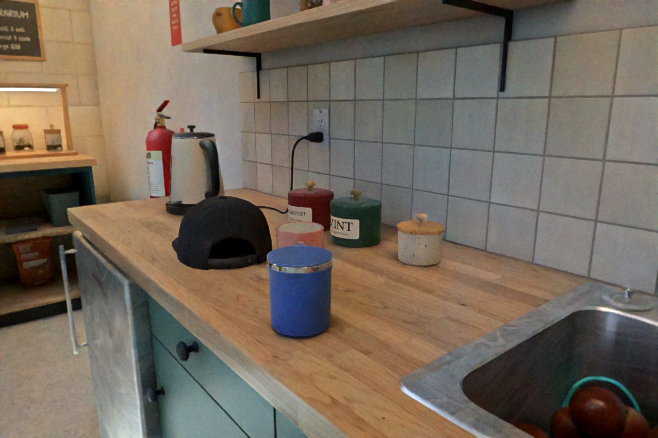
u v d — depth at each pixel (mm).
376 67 1135
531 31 838
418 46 1039
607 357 694
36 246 2914
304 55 1362
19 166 2451
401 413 456
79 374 2161
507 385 586
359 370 531
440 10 861
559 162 825
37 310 2715
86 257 1259
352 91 1212
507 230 925
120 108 2849
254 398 659
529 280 808
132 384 1059
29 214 3045
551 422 642
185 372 877
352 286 782
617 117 742
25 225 2746
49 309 2755
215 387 769
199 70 1917
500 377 573
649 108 705
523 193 887
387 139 1141
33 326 2636
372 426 437
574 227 821
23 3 2826
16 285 2928
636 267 752
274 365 541
